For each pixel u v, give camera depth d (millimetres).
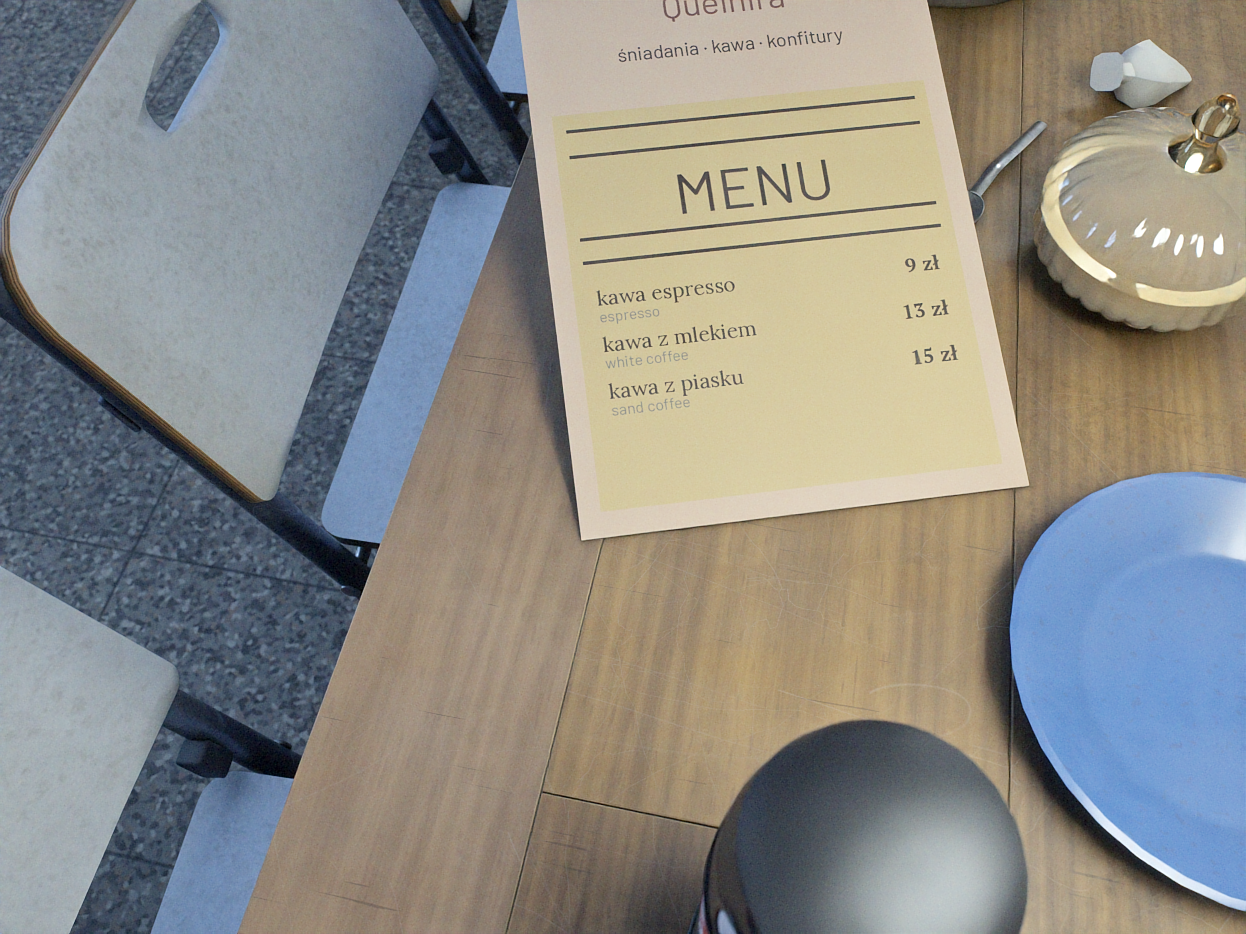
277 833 394
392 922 377
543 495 469
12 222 510
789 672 424
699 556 452
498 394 498
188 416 597
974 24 636
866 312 481
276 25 698
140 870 1332
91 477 1637
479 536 458
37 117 2072
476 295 529
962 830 218
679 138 497
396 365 815
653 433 466
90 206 555
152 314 584
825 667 425
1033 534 455
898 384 474
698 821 394
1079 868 384
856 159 497
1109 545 438
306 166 718
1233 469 471
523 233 551
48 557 1565
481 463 478
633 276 481
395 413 792
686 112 499
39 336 536
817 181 494
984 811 221
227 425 625
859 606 439
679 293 480
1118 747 400
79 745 536
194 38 2193
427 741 411
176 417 588
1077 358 504
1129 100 588
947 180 496
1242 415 486
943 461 468
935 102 505
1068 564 430
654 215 488
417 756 408
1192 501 443
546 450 481
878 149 499
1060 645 416
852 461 466
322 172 733
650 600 441
